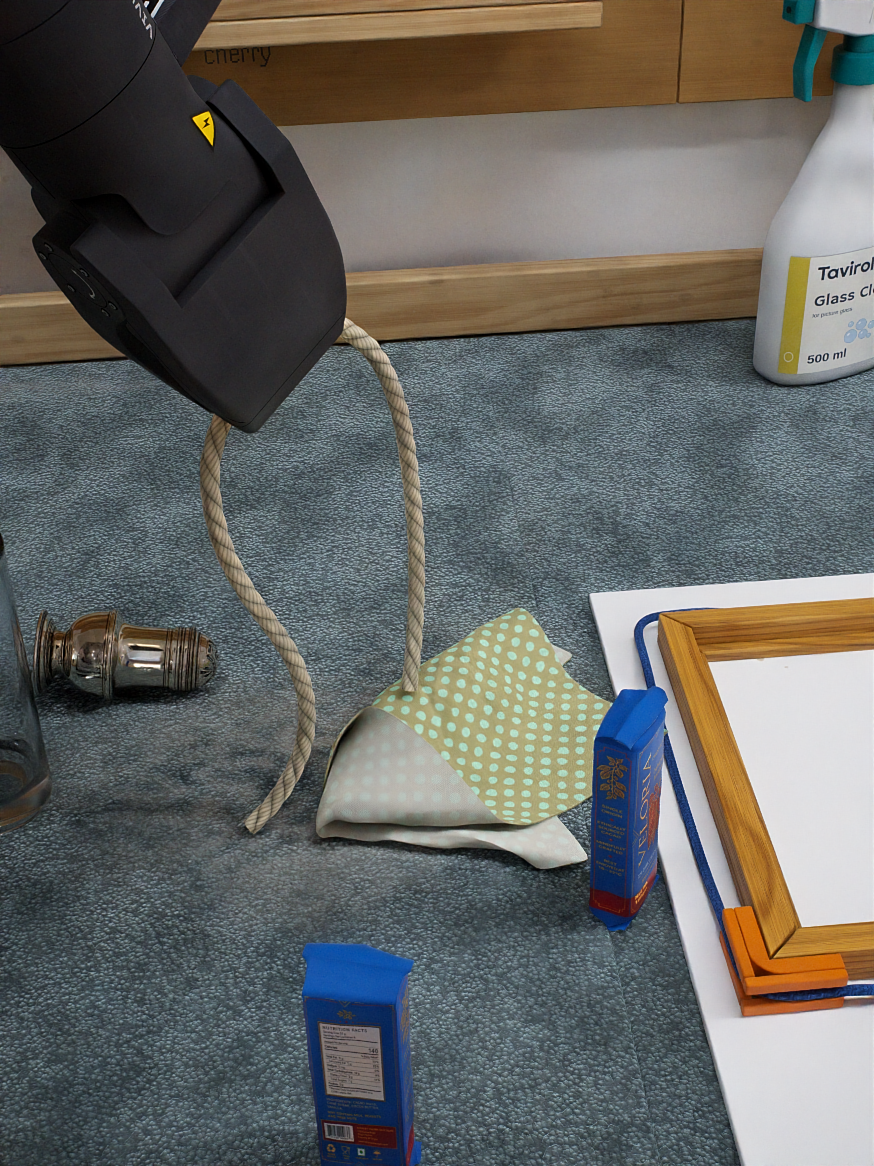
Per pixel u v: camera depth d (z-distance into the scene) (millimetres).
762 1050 628
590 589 901
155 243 525
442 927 695
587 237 1180
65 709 827
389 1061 545
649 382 1103
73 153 493
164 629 822
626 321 1174
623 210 1170
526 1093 622
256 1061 638
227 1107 621
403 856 731
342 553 939
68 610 900
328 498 990
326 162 1130
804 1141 593
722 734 756
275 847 739
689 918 686
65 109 479
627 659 837
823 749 774
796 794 748
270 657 858
